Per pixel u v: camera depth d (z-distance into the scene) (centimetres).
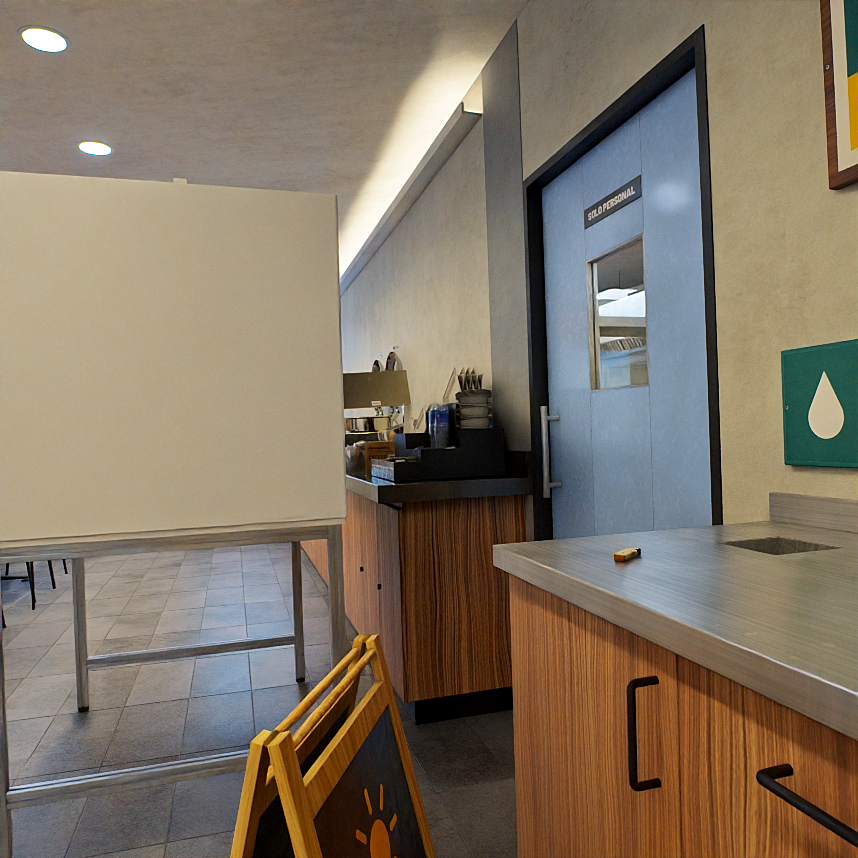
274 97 317.5
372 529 302.2
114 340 180.5
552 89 236.0
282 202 194.4
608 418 218.4
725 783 70.7
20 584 540.5
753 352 149.4
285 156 385.7
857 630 66.9
